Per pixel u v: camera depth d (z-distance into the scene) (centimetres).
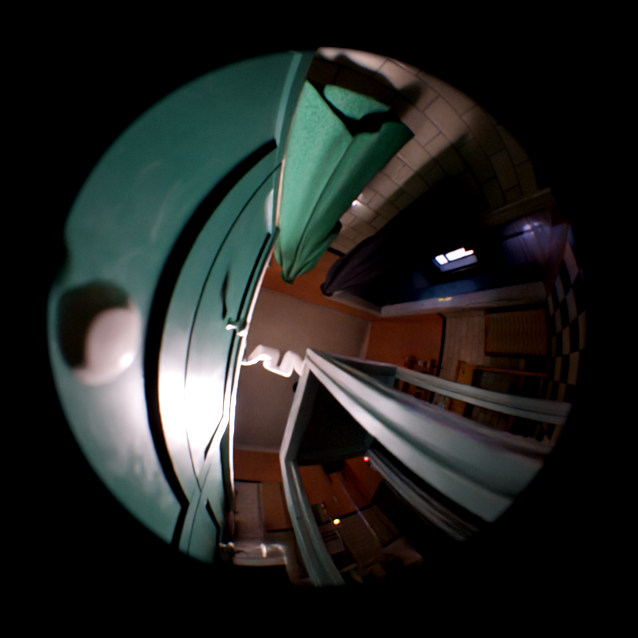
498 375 58.1
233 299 22.5
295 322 238.4
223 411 24.9
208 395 16.9
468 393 17.1
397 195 33.3
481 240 67.7
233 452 160.1
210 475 11.6
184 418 8.7
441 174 18.3
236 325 21.1
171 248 5.7
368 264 61.4
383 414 9.3
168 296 6.5
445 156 12.3
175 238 5.7
